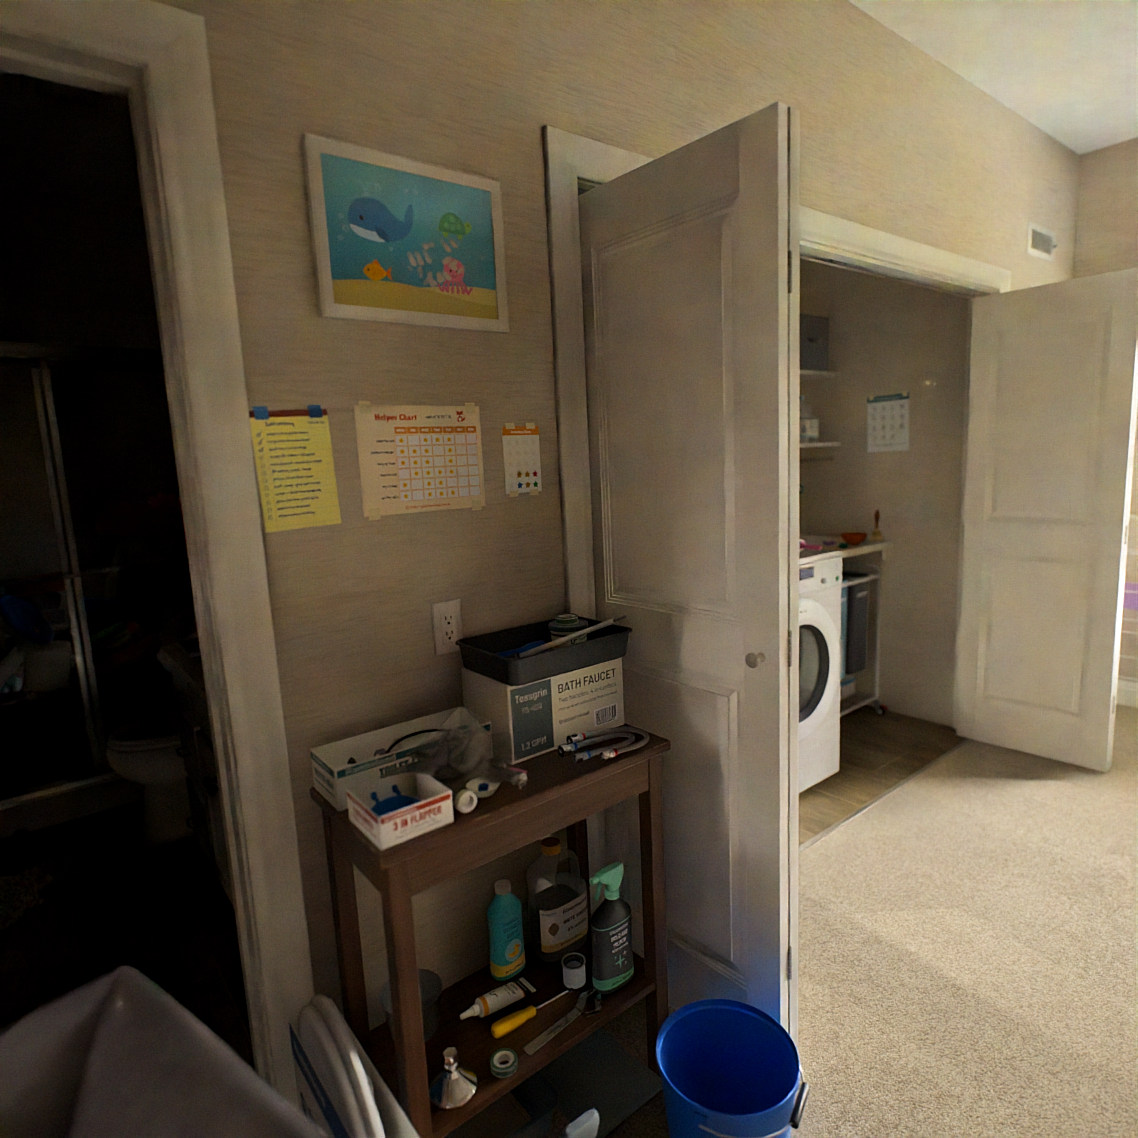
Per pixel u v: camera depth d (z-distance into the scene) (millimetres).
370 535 1403
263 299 1242
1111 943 1959
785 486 1365
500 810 1230
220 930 2197
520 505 1620
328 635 1368
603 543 1750
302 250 1275
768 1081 1436
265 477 1268
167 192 1130
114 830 2857
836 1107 1511
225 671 1249
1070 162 3466
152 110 1116
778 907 1487
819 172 2211
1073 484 2874
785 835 1473
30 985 1995
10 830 2838
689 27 1814
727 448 1438
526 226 1564
